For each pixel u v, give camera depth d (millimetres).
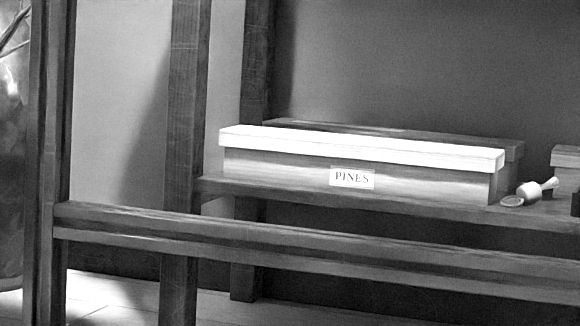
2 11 1834
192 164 1625
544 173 1795
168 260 1648
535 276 1252
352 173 1589
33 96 1415
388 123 1866
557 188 1647
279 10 1906
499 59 1801
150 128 1999
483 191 1538
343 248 1314
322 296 1917
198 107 1624
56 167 1419
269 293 1946
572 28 1761
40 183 1434
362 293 1894
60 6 1393
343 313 1888
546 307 1802
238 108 1945
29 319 1447
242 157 1635
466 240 1844
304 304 1929
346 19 1872
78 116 2041
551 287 1254
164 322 1660
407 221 1872
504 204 1541
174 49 1615
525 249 1816
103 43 2012
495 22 1797
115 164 2027
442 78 1832
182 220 1372
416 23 1837
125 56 2001
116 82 2011
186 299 1648
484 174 1536
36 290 1450
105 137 2028
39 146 1426
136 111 2004
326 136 1625
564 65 1770
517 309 1817
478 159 1530
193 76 1610
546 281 1258
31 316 1446
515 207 1544
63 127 1435
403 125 1859
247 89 1874
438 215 1524
